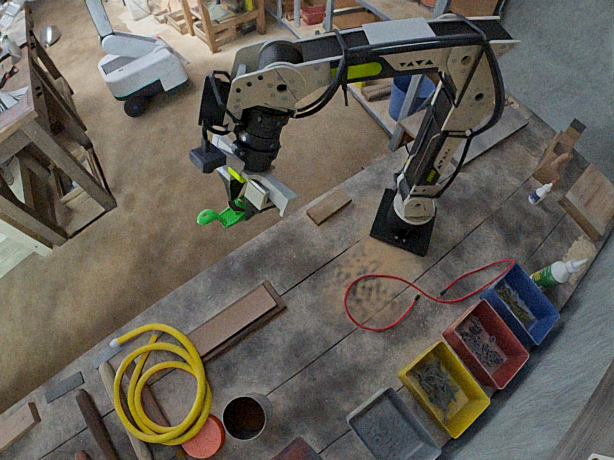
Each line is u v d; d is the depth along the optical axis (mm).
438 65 268
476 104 317
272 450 513
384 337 591
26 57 1166
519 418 405
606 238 672
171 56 1824
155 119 2052
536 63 1067
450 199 714
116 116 2095
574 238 671
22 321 1472
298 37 2265
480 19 259
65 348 1419
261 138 369
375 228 665
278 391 555
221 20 2139
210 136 1957
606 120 897
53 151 1196
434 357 570
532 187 733
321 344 588
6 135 950
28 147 1707
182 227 1688
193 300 624
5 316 1482
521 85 1200
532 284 560
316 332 597
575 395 338
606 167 982
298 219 694
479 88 293
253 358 579
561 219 695
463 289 625
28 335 1441
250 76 279
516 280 596
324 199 692
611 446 199
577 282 624
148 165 1876
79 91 2281
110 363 572
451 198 715
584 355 394
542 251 658
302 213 700
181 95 2149
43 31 2618
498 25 251
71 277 1579
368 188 725
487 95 302
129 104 1935
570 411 321
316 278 640
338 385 558
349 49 255
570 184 741
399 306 614
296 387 557
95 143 1989
